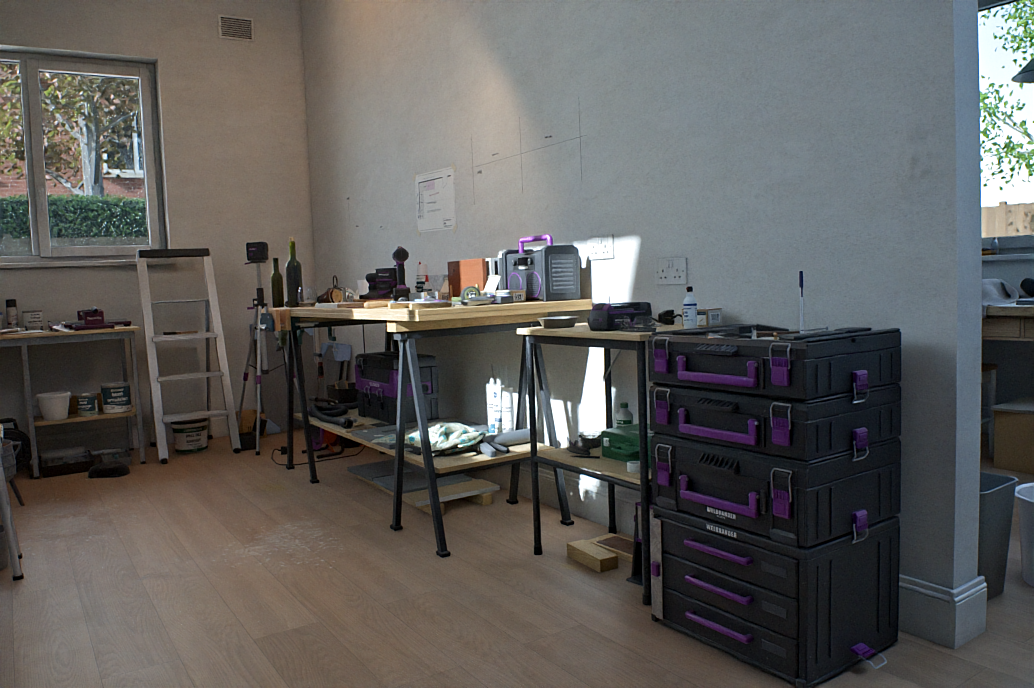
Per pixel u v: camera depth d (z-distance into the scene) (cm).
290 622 221.8
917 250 189.7
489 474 367.7
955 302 182.9
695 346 191.6
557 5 299.5
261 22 522.0
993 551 211.2
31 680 190.2
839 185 206.1
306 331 539.6
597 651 197.3
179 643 210.0
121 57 480.7
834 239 208.8
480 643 204.6
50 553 288.6
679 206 255.4
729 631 185.6
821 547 171.6
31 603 240.3
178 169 498.0
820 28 206.5
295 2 533.9
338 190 502.0
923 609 193.4
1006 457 347.9
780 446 172.5
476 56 351.1
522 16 319.2
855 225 203.2
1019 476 336.8
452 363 392.8
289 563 270.8
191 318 506.8
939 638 190.3
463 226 372.8
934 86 182.5
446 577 252.5
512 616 220.6
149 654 203.7
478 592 239.0
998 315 333.9
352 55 467.1
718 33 235.6
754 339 234.2
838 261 208.4
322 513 330.8
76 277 468.5
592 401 301.7
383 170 442.7
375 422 374.5
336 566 266.3
